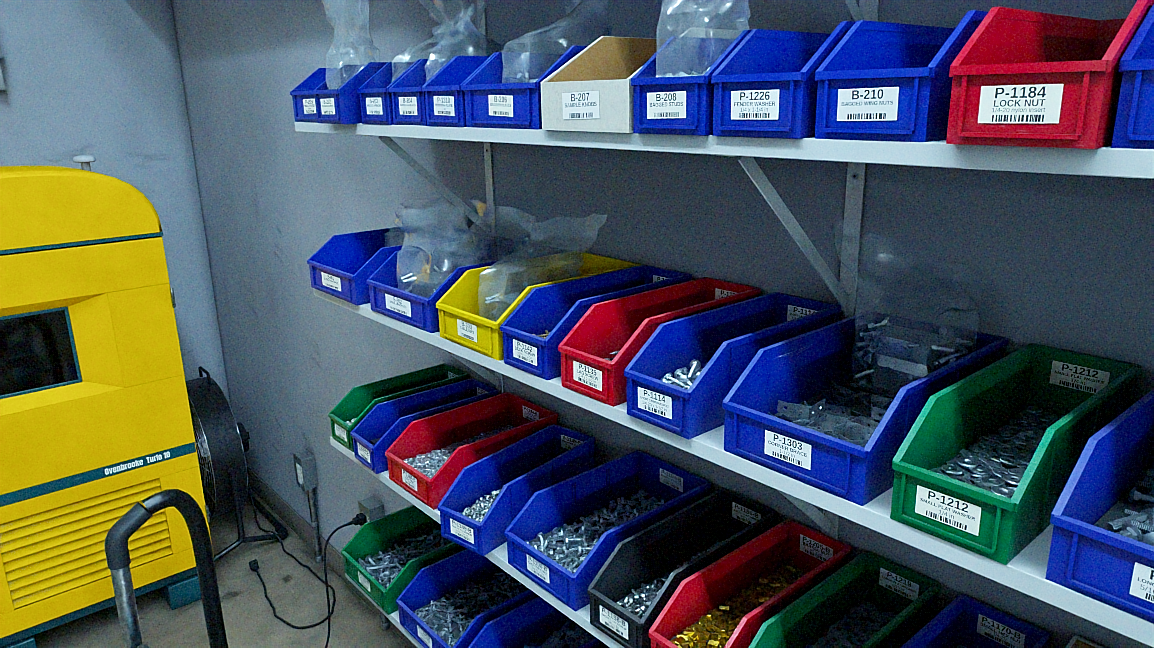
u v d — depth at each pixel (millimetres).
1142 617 572
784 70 827
